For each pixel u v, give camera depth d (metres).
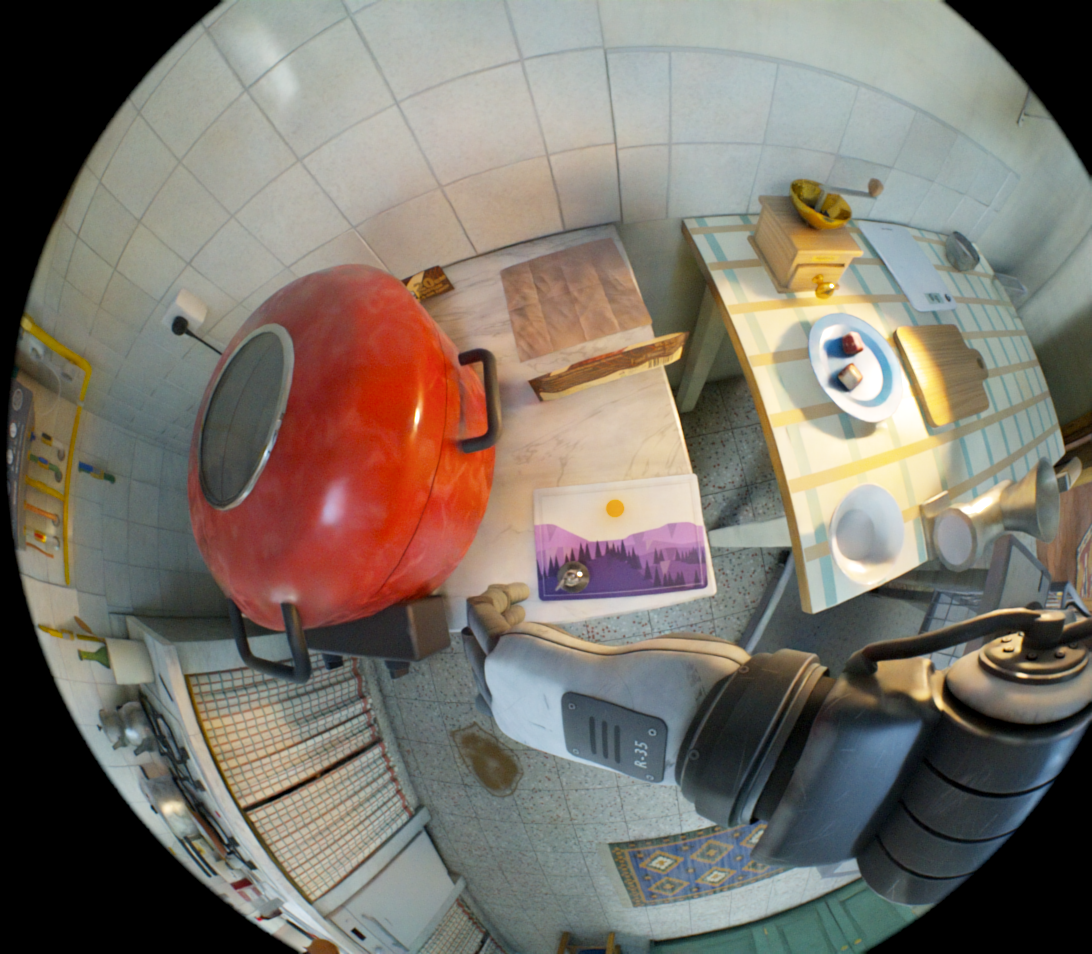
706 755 0.070
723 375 1.178
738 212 0.497
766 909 0.462
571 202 0.459
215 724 0.343
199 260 0.285
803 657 0.083
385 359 0.238
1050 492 0.137
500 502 0.417
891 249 0.434
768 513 1.077
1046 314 0.498
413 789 0.925
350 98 0.204
